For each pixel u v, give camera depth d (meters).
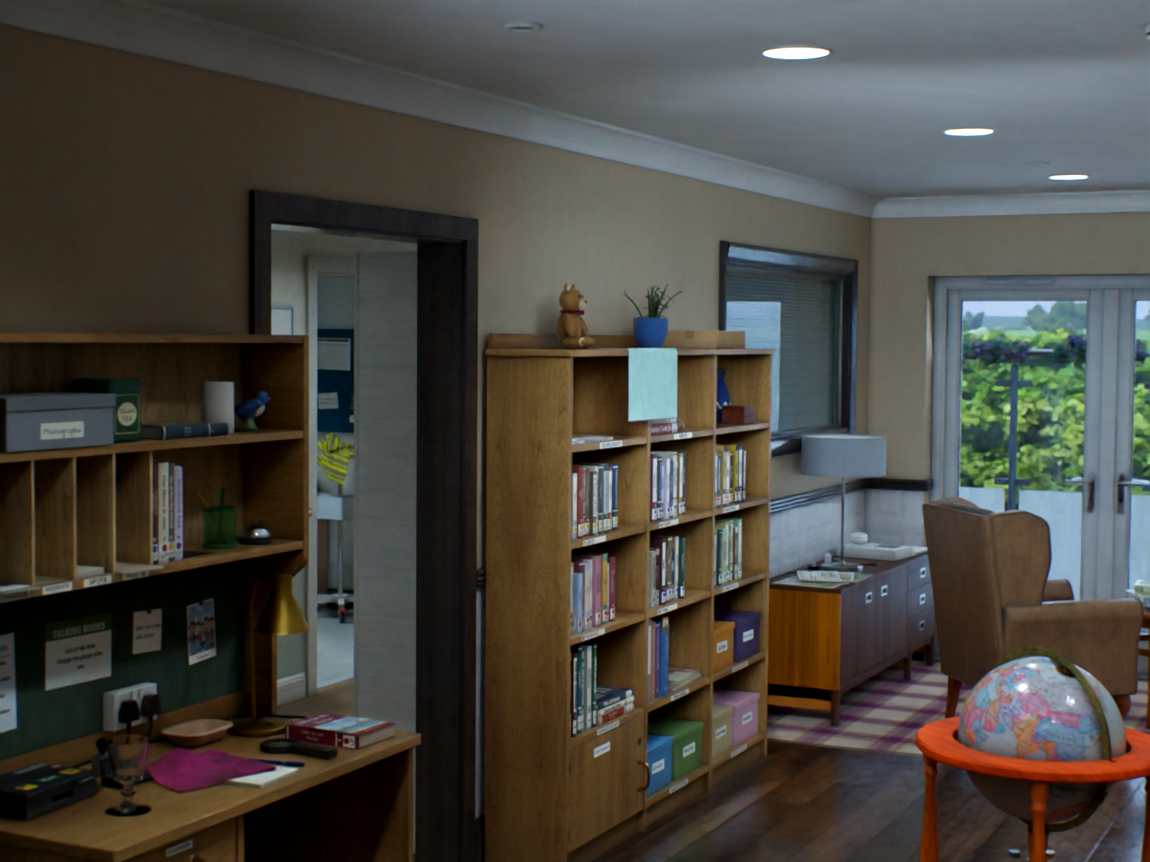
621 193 6.455
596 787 5.671
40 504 3.635
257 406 4.243
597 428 6.036
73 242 3.873
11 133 3.695
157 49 4.090
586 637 5.569
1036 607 7.245
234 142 4.378
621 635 6.029
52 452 3.524
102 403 3.639
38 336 3.479
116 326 4.008
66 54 3.835
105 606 3.949
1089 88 5.133
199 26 4.138
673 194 6.893
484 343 5.561
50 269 3.811
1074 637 7.307
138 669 4.057
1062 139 6.437
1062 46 4.406
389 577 5.737
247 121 4.423
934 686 8.561
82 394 3.624
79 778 3.572
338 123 4.787
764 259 7.815
